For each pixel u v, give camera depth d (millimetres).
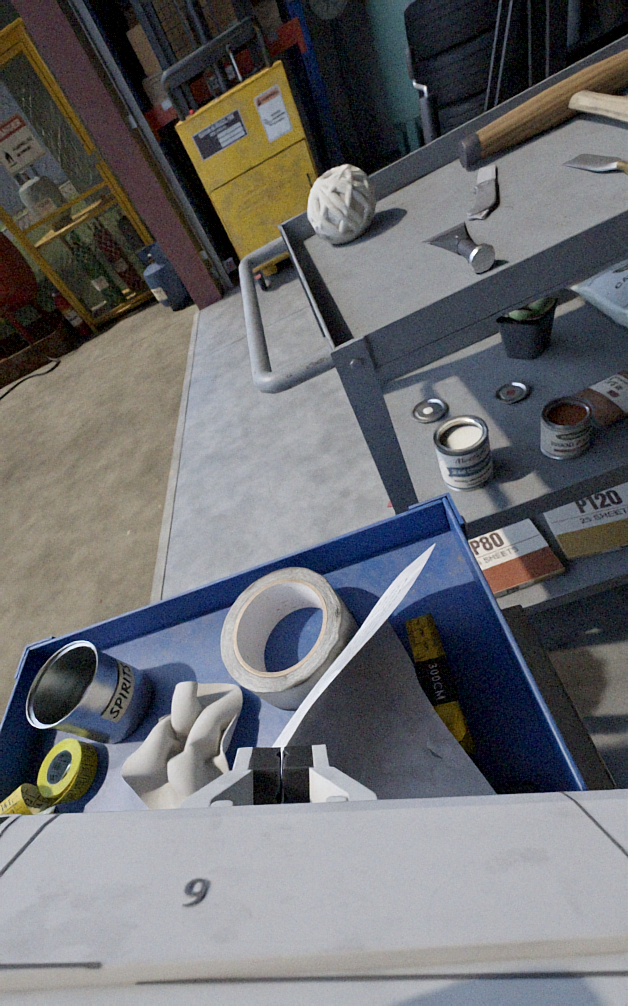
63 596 1810
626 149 513
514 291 402
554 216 483
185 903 72
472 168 669
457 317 411
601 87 602
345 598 379
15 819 94
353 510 1469
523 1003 58
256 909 71
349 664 320
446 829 89
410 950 64
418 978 62
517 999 59
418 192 697
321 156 3777
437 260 528
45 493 2473
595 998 59
